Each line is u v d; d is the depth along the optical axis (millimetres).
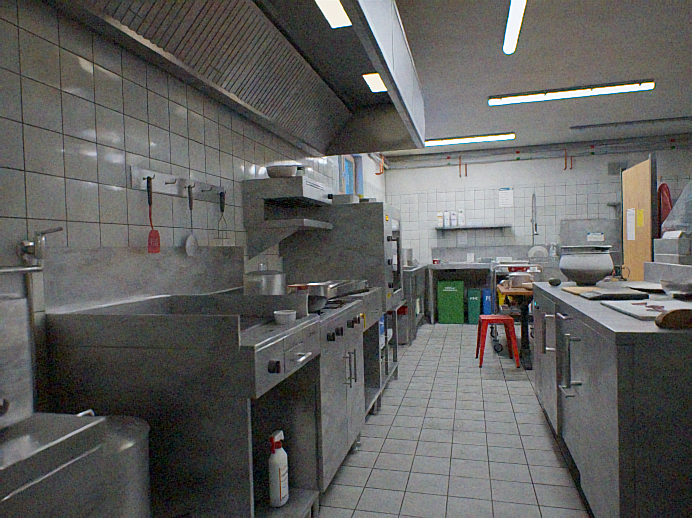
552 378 2565
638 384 1404
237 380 1354
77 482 737
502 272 5045
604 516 1592
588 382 1770
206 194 2470
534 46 3599
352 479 2366
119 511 1082
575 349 2086
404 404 3470
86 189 1701
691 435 1372
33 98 1500
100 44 1781
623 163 6913
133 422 1228
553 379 2534
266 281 2502
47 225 1540
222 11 2101
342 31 2704
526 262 5347
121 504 1086
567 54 3771
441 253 7612
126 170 1902
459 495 2185
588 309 1889
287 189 2800
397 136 4040
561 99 4951
